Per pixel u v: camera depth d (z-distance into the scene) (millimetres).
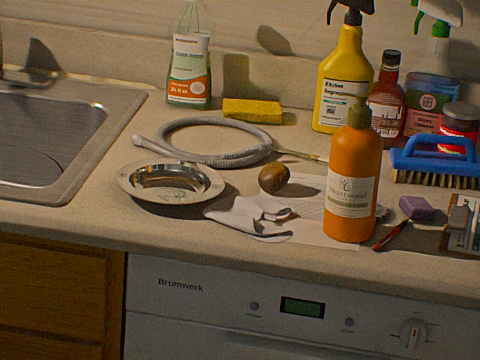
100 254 1901
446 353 1855
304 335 1889
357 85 2222
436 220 1967
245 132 2244
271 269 1820
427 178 2085
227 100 2321
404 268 1802
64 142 2346
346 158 1809
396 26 2292
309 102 2366
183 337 1940
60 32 2404
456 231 1913
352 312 1856
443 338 1845
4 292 1949
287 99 2372
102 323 1939
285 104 2378
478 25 2262
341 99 2234
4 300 1955
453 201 2032
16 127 2353
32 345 1981
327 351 1888
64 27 2401
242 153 2098
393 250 1857
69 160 2357
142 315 1938
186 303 1906
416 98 2210
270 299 1874
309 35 2331
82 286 1916
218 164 2075
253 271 1831
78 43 2407
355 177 1817
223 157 2091
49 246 1912
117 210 1905
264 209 1922
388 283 1791
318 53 2343
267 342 1898
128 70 2410
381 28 2299
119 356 1982
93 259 1892
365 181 1822
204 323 1925
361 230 1858
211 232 1862
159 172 2024
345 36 2199
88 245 1905
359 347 1880
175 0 2353
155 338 1951
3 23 2419
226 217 1882
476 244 1889
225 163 2077
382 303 1840
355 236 1859
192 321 1928
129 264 1897
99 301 1922
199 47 2273
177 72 2298
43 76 2387
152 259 1884
